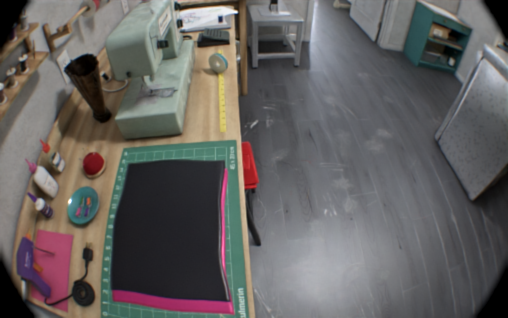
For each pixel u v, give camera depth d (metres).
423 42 2.104
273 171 1.479
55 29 0.528
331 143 1.616
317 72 2.124
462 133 1.306
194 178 0.554
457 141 1.370
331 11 3.273
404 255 1.126
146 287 0.397
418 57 2.270
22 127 0.440
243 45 1.559
